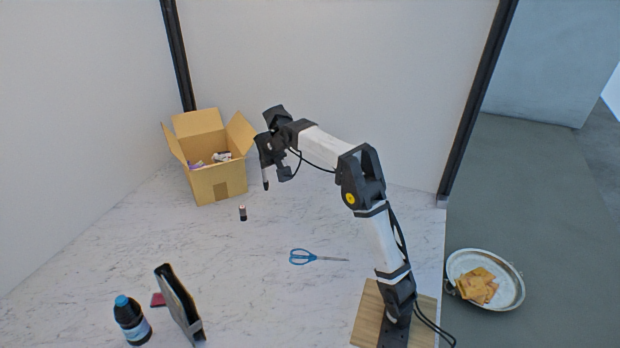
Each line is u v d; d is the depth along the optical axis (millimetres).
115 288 967
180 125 1314
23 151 903
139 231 1140
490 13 938
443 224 1199
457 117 1132
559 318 1775
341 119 1285
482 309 1807
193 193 1235
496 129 3363
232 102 1415
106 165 1163
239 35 1232
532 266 2039
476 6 940
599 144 3298
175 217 1196
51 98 940
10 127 861
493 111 3616
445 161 1237
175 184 1340
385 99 1181
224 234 1138
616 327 1743
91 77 1039
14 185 900
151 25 1212
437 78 1083
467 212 2402
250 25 1196
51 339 849
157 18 1230
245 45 1247
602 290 1917
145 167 1340
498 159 2943
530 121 3514
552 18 2999
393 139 1258
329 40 1132
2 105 834
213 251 1080
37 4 857
